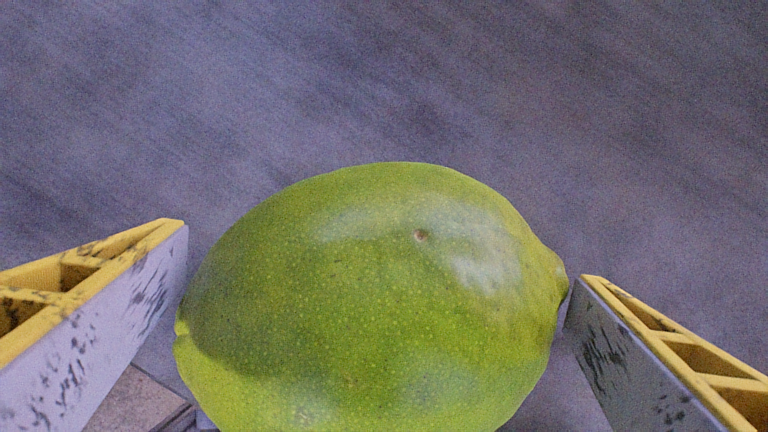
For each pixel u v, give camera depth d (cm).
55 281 7.9
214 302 9.0
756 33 44.4
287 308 8.4
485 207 9.4
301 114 42.8
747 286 43.2
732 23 44.4
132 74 42.6
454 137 43.1
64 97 42.3
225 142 42.5
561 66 43.7
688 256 43.2
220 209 42.2
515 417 42.0
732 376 7.8
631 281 42.9
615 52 43.9
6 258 41.4
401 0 43.6
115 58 42.6
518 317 8.9
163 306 9.7
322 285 8.4
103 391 7.7
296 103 42.9
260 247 8.9
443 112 43.2
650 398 7.7
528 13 43.9
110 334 7.6
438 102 43.2
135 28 42.8
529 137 43.3
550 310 9.6
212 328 8.9
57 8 42.7
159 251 9.1
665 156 43.6
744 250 43.3
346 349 8.1
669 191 43.4
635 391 8.2
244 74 42.9
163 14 42.9
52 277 7.8
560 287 10.6
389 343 8.1
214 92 42.7
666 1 44.3
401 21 43.5
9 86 42.2
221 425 9.1
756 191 43.6
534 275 9.5
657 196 43.4
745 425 6.3
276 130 42.7
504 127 43.3
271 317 8.4
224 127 42.6
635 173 43.4
